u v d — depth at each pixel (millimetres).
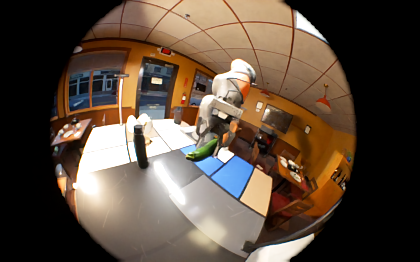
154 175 430
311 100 1062
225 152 863
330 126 914
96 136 440
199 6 262
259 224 242
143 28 527
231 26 535
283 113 2412
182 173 511
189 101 2808
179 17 445
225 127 279
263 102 2870
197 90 2828
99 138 445
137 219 182
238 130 1633
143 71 1429
